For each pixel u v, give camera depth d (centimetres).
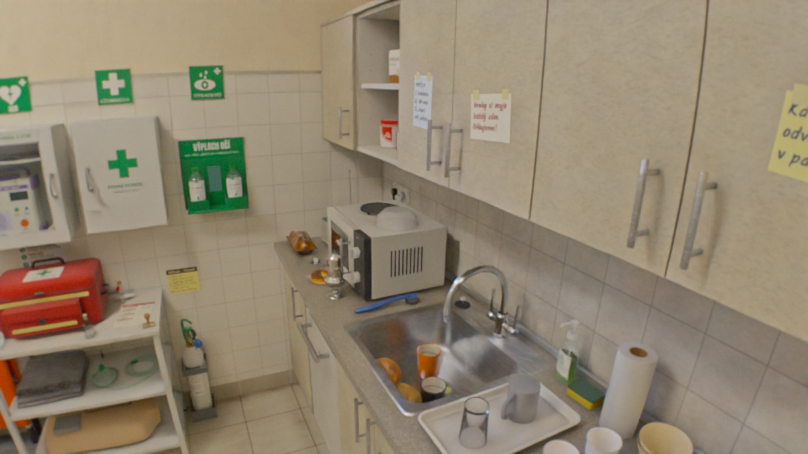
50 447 169.1
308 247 209.3
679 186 59.4
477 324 151.2
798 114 43.0
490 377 142.5
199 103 191.8
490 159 100.0
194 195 195.2
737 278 52.8
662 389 99.5
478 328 148.7
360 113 176.9
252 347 239.0
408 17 125.6
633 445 96.3
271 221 223.1
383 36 171.2
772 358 74.5
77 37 161.5
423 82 122.7
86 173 163.1
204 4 179.7
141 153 173.8
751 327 78.4
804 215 44.0
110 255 193.3
